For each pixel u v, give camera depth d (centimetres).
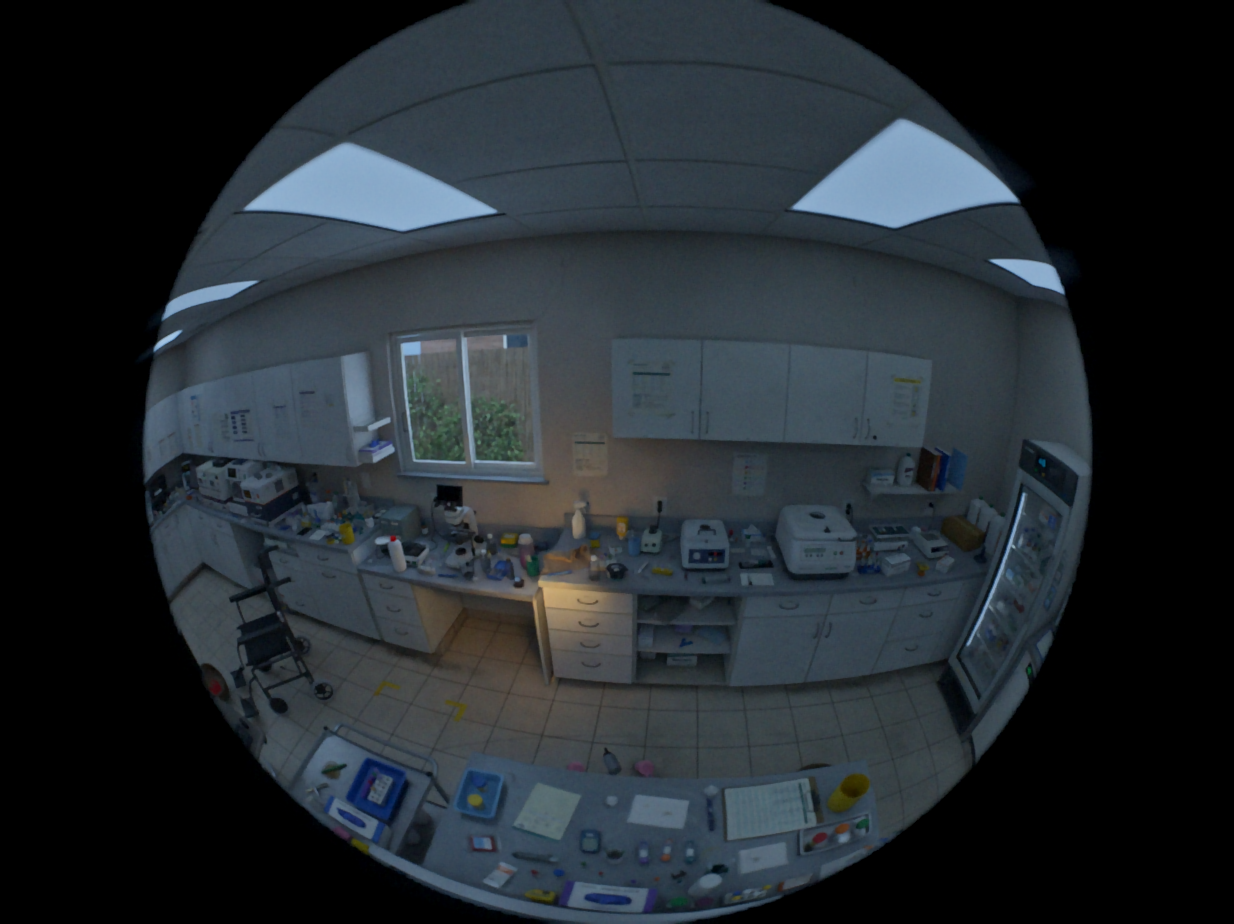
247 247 113.4
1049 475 126.0
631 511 275.6
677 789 104.0
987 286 196.9
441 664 265.2
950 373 221.5
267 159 50.3
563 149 101.6
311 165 72.0
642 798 100.8
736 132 85.7
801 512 234.5
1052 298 127.0
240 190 56.2
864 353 198.6
